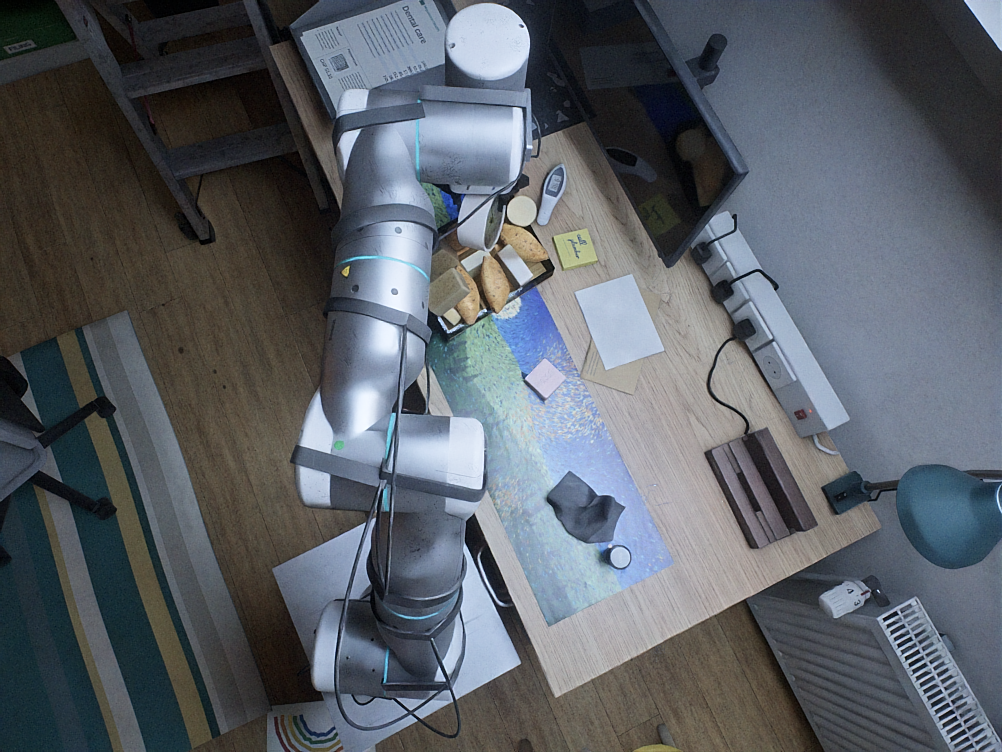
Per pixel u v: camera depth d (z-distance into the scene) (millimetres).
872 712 1366
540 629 1156
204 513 1883
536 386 1238
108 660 1769
